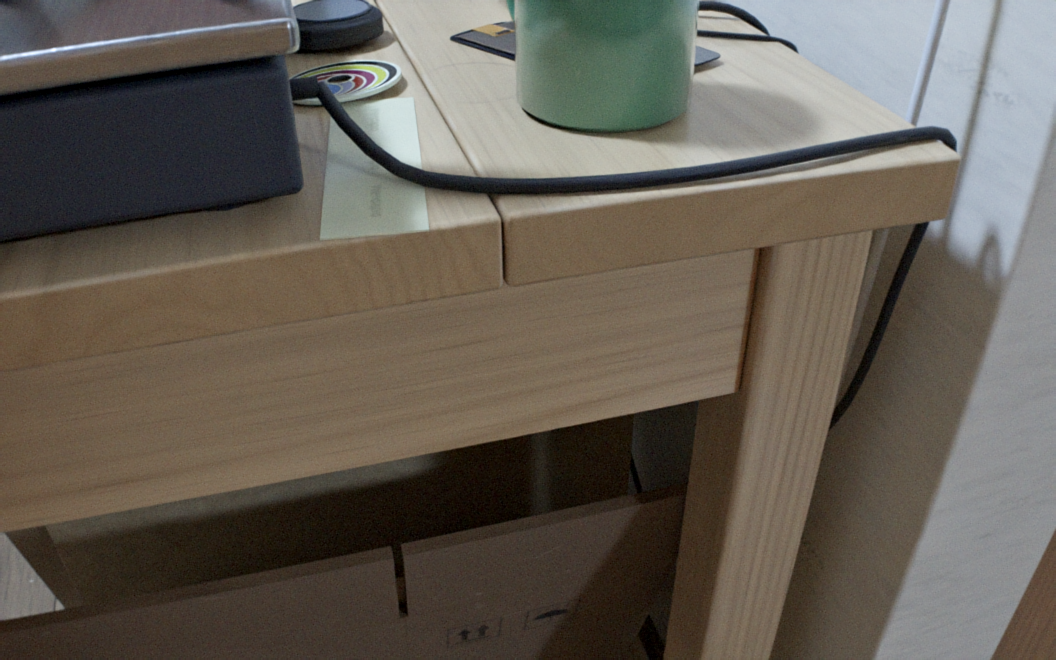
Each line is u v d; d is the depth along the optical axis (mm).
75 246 322
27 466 381
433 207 340
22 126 287
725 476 513
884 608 564
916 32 445
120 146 301
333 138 393
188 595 514
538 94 396
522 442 768
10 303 298
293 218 335
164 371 375
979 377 450
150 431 390
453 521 798
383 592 576
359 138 355
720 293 436
